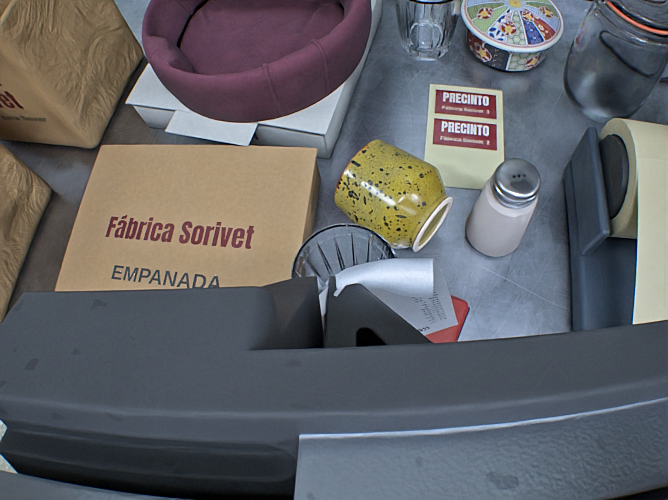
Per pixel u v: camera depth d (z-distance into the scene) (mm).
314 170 460
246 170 450
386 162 399
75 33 468
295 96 437
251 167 451
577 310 394
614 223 358
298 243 415
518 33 470
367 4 437
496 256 437
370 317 81
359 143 510
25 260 511
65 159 560
